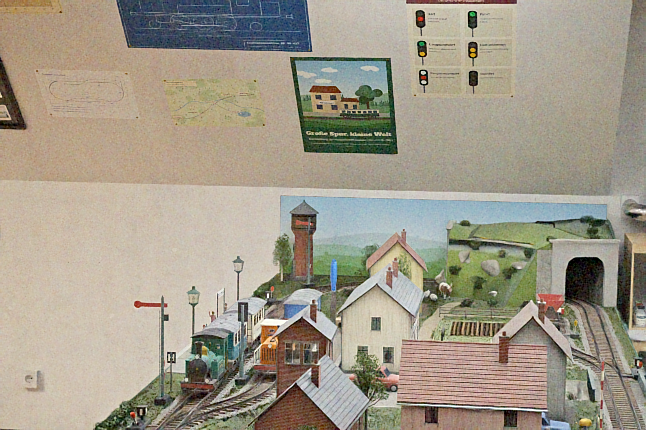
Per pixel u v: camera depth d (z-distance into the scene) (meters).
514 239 5.754
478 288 5.695
